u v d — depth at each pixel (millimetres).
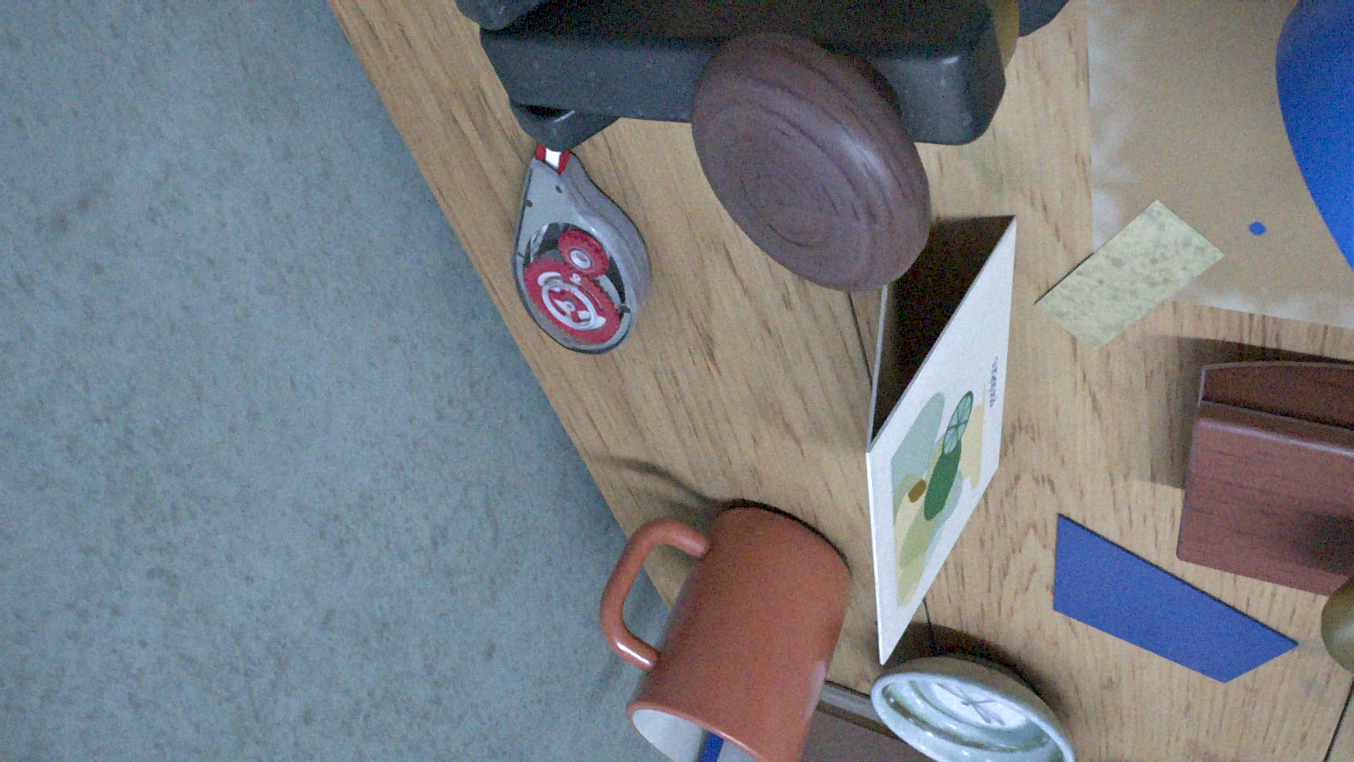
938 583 430
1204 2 205
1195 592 350
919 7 179
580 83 227
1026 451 341
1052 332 296
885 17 181
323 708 396
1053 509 357
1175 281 260
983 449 326
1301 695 368
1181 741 434
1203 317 265
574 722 552
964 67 171
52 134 279
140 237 308
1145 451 313
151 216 310
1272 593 333
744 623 417
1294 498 257
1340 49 142
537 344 438
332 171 370
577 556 535
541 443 498
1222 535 281
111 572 312
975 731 496
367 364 396
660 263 359
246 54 332
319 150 363
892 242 169
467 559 461
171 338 322
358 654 410
